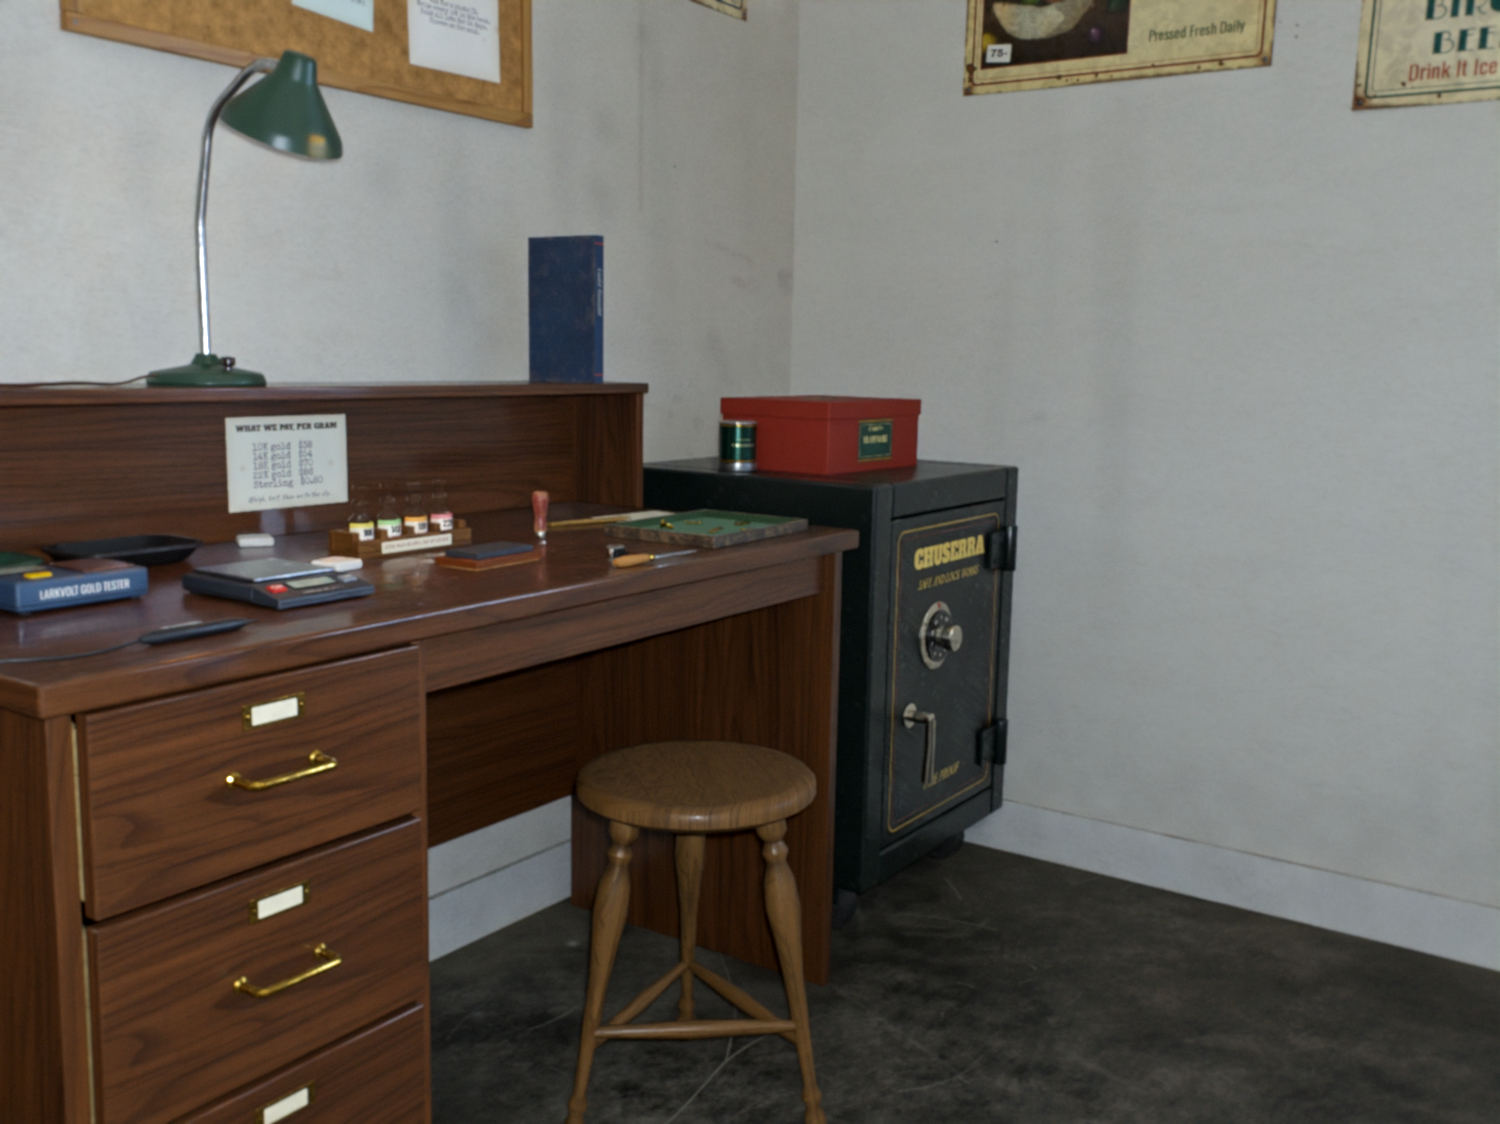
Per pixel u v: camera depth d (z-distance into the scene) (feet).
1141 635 8.803
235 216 6.203
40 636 4.190
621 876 5.767
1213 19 8.125
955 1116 6.189
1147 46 8.357
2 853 3.916
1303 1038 6.979
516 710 7.783
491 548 5.728
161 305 5.953
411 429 7.040
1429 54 7.517
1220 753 8.603
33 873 3.829
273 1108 4.380
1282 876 8.429
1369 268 7.808
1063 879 8.998
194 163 6.015
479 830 7.889
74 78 5.554
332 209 6.626
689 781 5.837
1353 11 7.712
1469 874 7.878
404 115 6.927
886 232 9.511
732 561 6.160
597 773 5.922
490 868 7.997
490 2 7.278
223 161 6.128
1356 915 8.210
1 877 3.935
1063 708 9.166
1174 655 8.697
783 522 7.059
